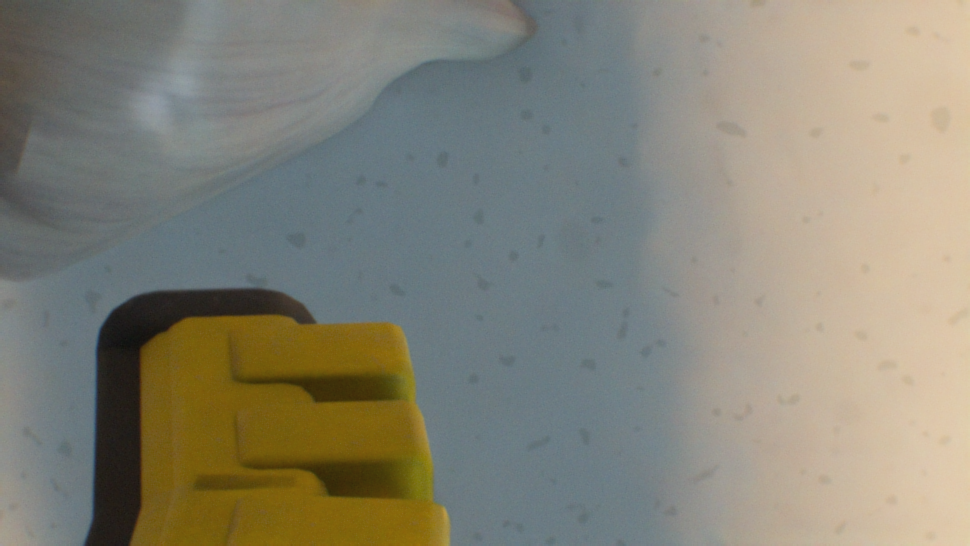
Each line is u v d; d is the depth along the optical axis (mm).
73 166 256
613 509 306
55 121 254
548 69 297
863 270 293
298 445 152
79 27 254
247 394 159
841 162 291
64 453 320
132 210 260
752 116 293
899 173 290
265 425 154
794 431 299
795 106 291
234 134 259
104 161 256
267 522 144
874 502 299
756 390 299
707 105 293
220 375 161
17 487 322
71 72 254
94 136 255
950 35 286
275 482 149
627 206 298
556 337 303
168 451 154
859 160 291
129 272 313
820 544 301
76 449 320
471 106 300
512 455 307
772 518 302
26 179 256
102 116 254
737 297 297
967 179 289
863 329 295
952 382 294
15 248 266
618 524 306
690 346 300
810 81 290
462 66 299
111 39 254
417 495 153
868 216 292
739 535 303
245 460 151
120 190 258
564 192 299
